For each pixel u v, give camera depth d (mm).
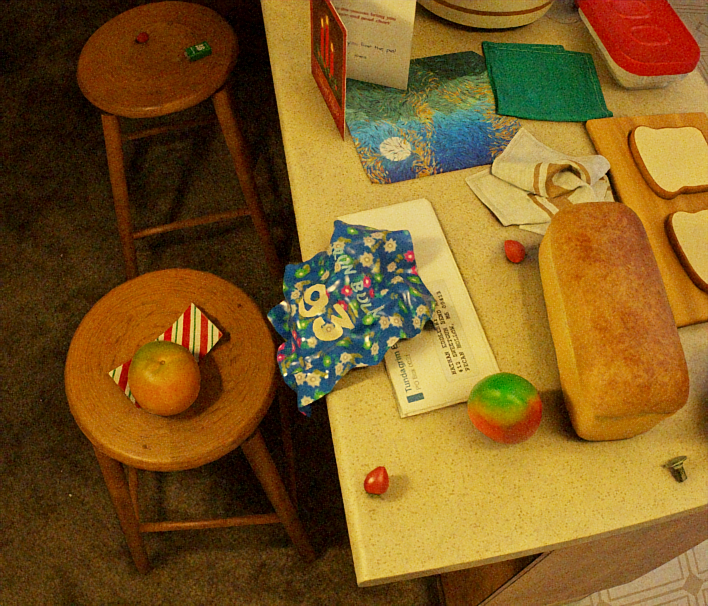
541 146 951
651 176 898
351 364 780
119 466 1158
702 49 2390
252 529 1623
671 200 898
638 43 953
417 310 801
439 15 1045
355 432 772
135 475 1499
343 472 756
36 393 1768
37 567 1567
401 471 753
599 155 917
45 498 1645
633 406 682
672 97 1008
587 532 721
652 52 946
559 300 766
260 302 1891
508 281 858
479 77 1008
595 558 976
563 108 979
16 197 2050
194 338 1140
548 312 804
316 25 912
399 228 883
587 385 696
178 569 1577
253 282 1917
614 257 735
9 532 1602
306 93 994
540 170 892
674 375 678
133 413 1093
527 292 851
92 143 2140
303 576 1574
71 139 2149
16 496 1644
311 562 1586
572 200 889
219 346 1146
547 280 801
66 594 1540
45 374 1793
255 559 1591
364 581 704
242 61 2273
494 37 1054
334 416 784
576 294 729
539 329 829
